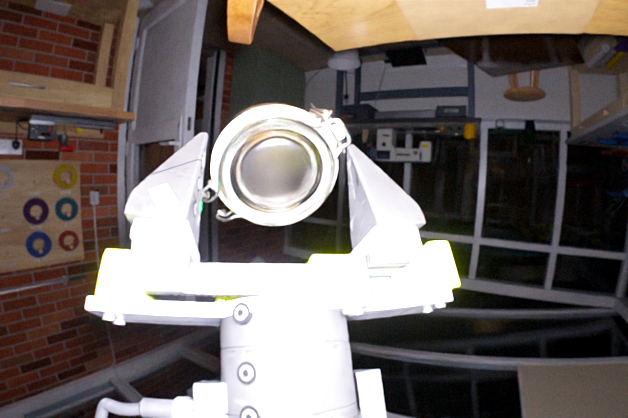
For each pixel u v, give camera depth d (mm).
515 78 1909
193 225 121
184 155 131
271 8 1765
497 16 356
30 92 905
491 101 2176
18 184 1186
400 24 439
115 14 1339
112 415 1656
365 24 451
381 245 125
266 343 90
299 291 114
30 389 1169
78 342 1508
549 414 1030
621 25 278
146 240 103
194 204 121
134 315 97
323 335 96
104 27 1413
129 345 1853
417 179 6615
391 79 2621
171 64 1468
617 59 1243
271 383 83
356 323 6276
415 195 6658
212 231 2592
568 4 277
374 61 2672
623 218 4265
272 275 114
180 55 1413
